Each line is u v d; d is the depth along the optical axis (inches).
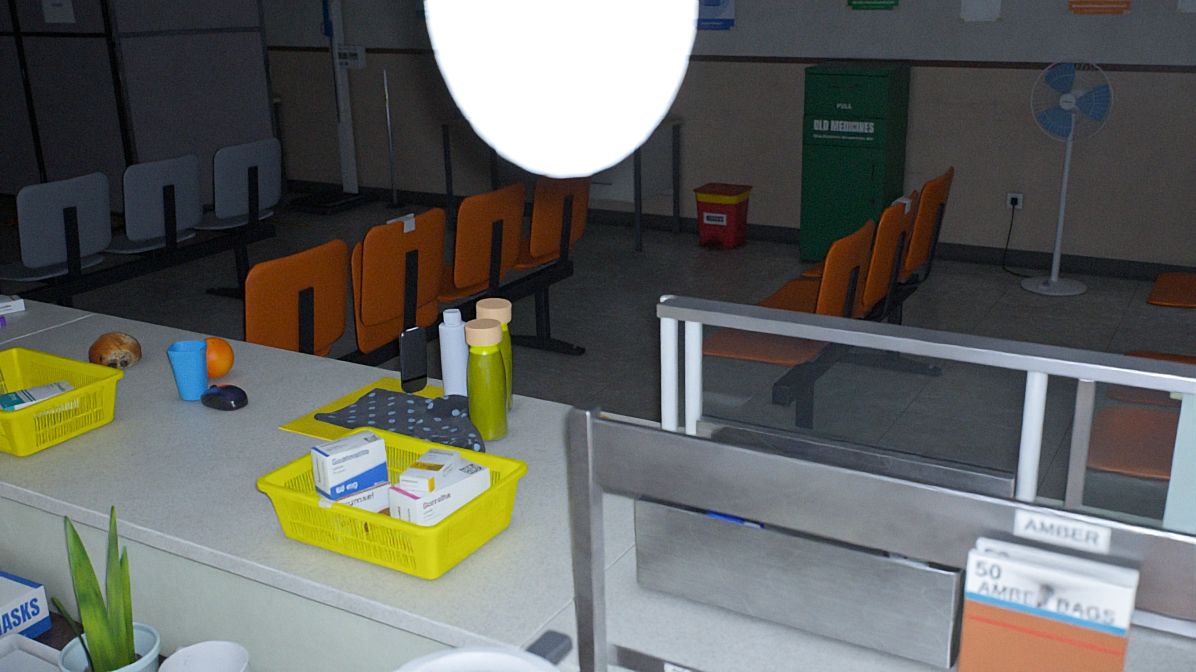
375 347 168.88
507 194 185.48
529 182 319.36
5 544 76.62
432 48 322.79
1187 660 50.75
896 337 54.65
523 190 190.59
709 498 43.12
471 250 181.65
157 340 97.65
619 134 24.50
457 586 58.32
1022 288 243.25
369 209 336.93
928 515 38.84
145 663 62.34
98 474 72.28
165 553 67.65
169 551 64.66
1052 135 233.76
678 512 54.95
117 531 66.69
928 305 233.60
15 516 74.95
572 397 190.52
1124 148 241.29
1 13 304.46
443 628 55.11
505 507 63.24
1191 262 241.13
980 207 259.66
